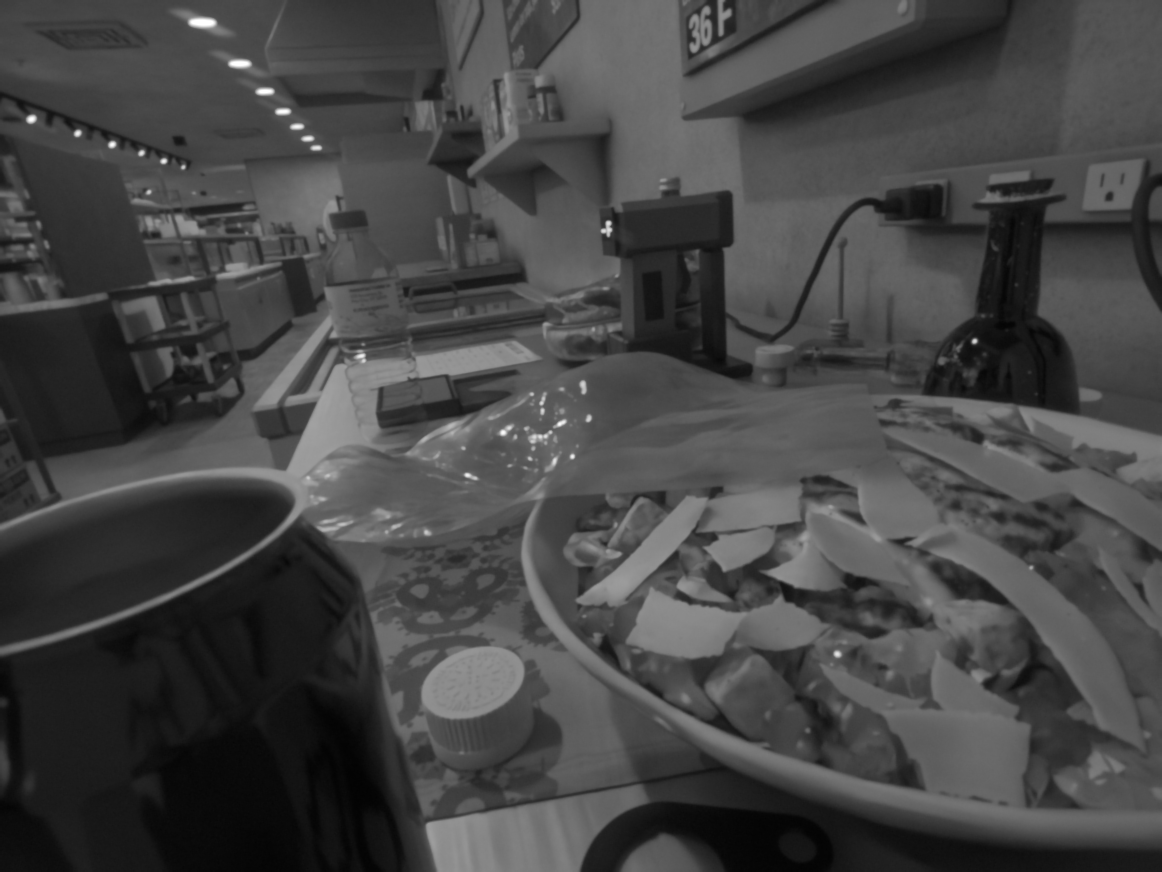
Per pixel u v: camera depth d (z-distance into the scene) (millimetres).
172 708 78
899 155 600
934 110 553
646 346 563
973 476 203
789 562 184
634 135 1204
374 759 106
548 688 223
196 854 81
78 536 115
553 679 227
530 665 235
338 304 461
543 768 191
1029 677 144
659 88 1063
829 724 148
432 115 3608
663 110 1064
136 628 78
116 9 4488
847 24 518
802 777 122
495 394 607
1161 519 176
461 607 276
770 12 597
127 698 76
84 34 4800
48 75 5825
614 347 592
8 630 111
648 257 553
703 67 749
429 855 130
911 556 181
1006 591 154
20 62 5353
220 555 133
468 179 3386
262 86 7045
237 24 5042
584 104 1449
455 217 2966
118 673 76
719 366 584
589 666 158
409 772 124
